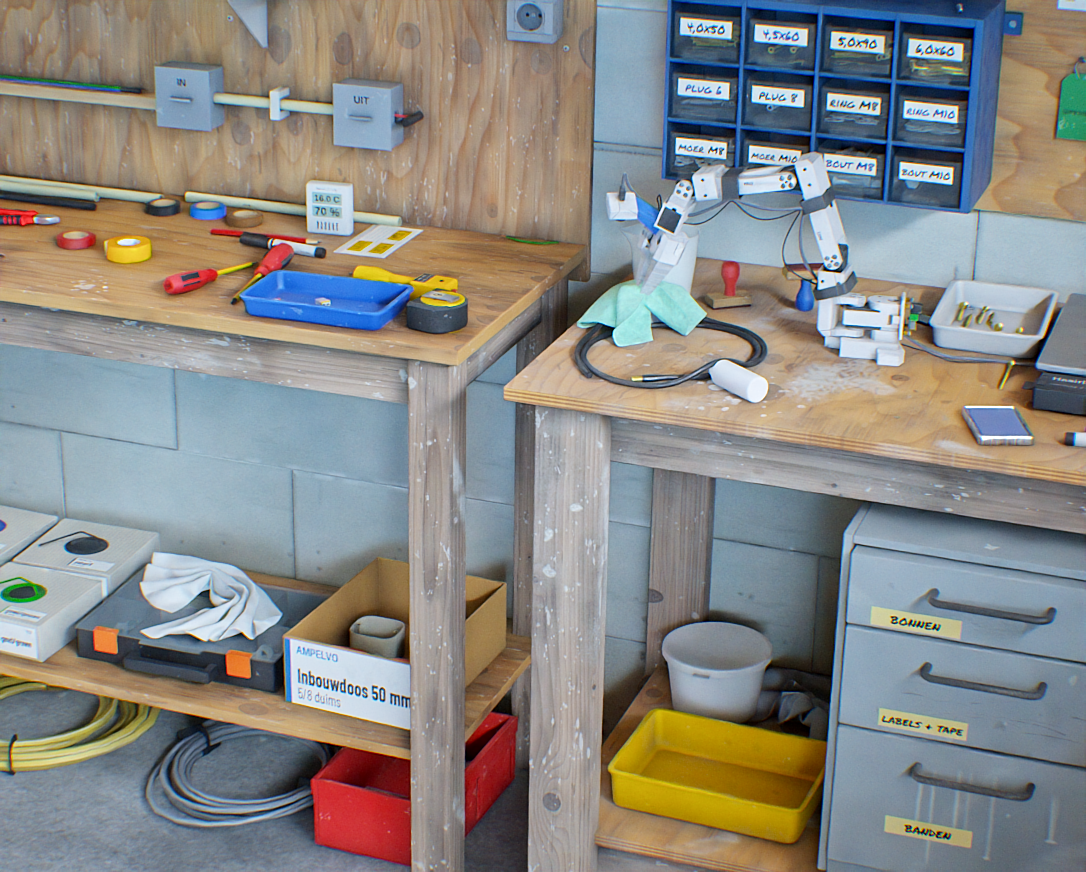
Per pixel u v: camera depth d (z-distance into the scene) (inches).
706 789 122.98
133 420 147.91
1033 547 106.03
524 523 135.39
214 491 147.58
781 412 106.56
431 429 117.01
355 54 132.20
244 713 128.64
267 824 135.22
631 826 119.58
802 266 119.46
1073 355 109.69
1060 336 112.28
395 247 129.92
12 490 153.55
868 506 110.34
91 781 139.48
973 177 115.52
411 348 114.84
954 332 114.41
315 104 133.00
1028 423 105.67
